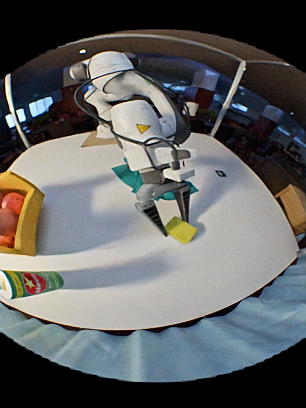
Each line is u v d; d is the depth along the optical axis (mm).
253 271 267
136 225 327
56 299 157
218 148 723
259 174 2244
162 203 380
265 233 357
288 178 2743
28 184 210
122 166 462
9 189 194
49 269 208
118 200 367
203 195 422
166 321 170
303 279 125
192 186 439
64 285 193
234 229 354
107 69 73
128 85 133
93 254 263
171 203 384
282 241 341
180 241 306
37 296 139
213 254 299
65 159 471
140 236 310
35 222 224
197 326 148
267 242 334
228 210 397
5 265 152
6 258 169
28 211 205
